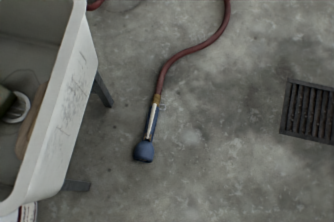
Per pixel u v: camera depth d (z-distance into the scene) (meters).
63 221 1.025
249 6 1.207
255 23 1.192
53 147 0.563
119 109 1.110
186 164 1.072
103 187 1.050
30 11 0.625
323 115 1.119
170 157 1.076
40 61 0.742
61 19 0.627
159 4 1.202
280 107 1.122
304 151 1.089
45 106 0.492
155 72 1.142
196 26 1.185
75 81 0.600
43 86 0.675
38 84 0.730
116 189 1.050
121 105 1.113
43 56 0.745
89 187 1.041
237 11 1.201
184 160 1.075
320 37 1.184
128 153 1.076
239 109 1.118
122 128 1.095
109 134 1.090
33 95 0.724
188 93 1.127
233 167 1.073
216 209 1.042
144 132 1.057
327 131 1.107
